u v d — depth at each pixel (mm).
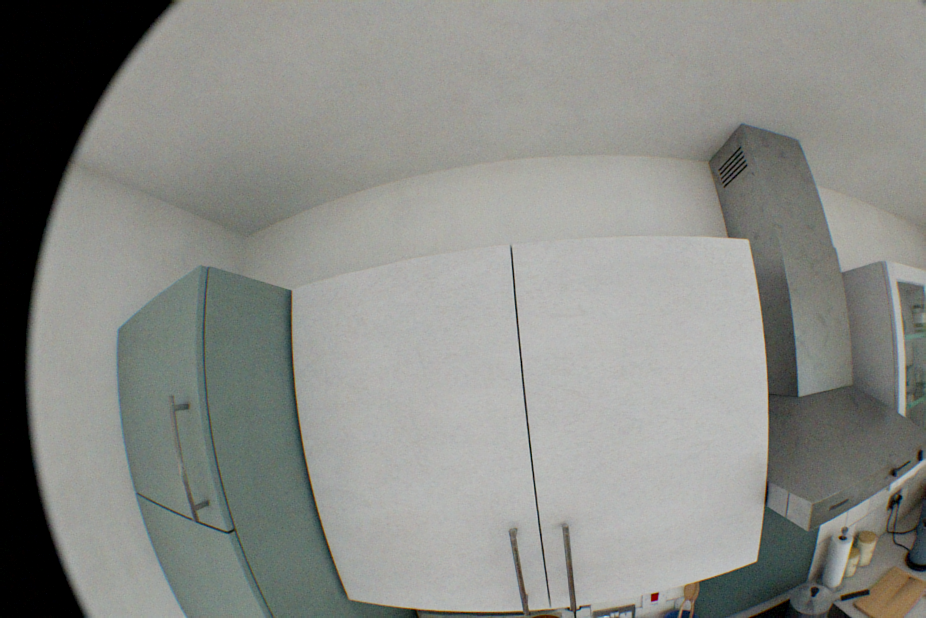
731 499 577
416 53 399
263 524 388
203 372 308
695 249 564
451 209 873
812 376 666
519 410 559
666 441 569
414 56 406
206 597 295
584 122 716
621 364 563
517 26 379
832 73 336
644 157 889
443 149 762
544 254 556
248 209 690
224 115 295
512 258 590
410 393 552
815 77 378
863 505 938
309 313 542
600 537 569
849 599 701
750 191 723
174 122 188
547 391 560
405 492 555
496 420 558
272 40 201
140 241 317
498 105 619
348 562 553
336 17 233
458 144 754
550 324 558
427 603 561
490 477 560
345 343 546
